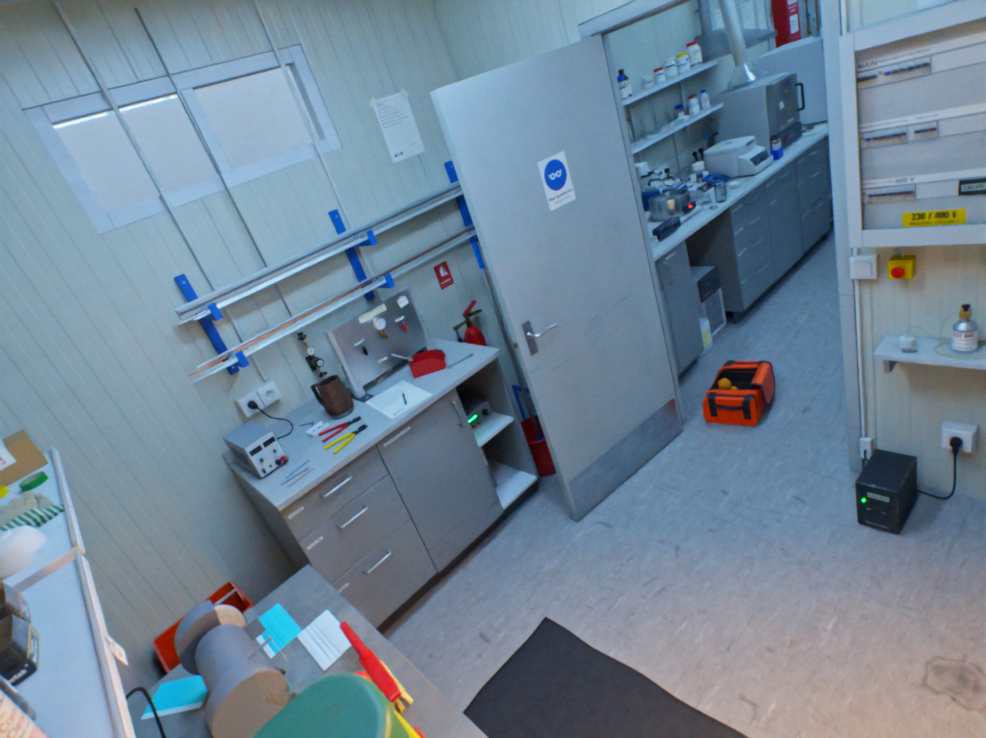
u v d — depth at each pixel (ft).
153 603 7.808
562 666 6.943
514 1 8.298
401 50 9.144
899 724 5.338
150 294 7.316
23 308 6.517
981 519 6.895
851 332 7.193
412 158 9.523
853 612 6.403
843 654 6.044
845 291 6.992
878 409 7.498
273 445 7.455
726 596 7.089
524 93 7.065
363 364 8.690
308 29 8.166
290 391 8.677
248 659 4.079
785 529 7.687
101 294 6.978
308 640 4.845
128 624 7.641
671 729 5.913
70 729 2.282
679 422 10.145
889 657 5.874
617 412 9.142
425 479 8.224
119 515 7.408
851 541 7.203
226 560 8.377
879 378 7.281
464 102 6.621
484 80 6.718
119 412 7.260
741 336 12.571
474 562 9.046
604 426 9.025
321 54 8.331
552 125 7.396
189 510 7.956
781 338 11.966
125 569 7.533
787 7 16.266
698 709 6.028
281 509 6.771
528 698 6.727
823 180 14.696
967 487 7.185
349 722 1.733
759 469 8.827
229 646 4.200
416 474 8.109
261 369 8.287
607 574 7.986
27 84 6.295
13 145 6.285
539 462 10.230
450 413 8.366
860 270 6.665
